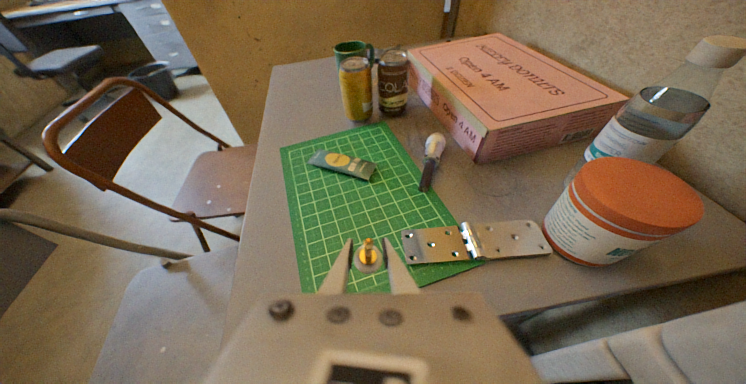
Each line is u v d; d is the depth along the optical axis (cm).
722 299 36.2
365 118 53.4
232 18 86.7
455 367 6.3
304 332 7.6
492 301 28.6
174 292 61.3
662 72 38.3
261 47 94.9
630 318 49.6
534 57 51.9
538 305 27.9
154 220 137.6
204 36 89.4
